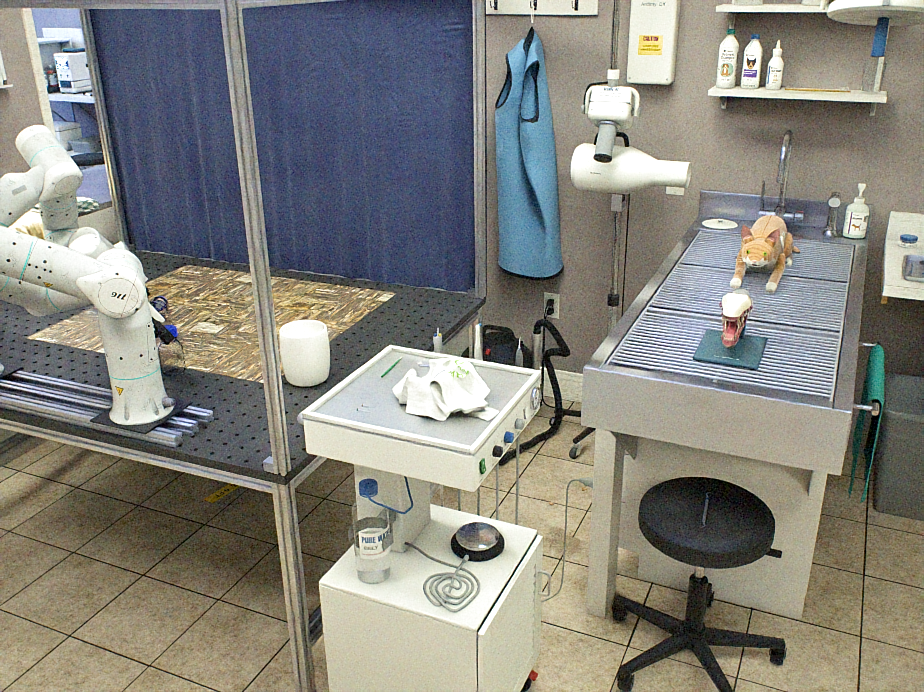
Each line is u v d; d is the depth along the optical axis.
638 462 2.694
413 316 2.990
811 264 2.912
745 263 2.808
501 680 2.140
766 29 3.129
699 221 3.382
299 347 2.428
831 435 1.984
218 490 3.371
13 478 3.474
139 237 3.713
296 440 2.220
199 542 3.069
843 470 3.438
